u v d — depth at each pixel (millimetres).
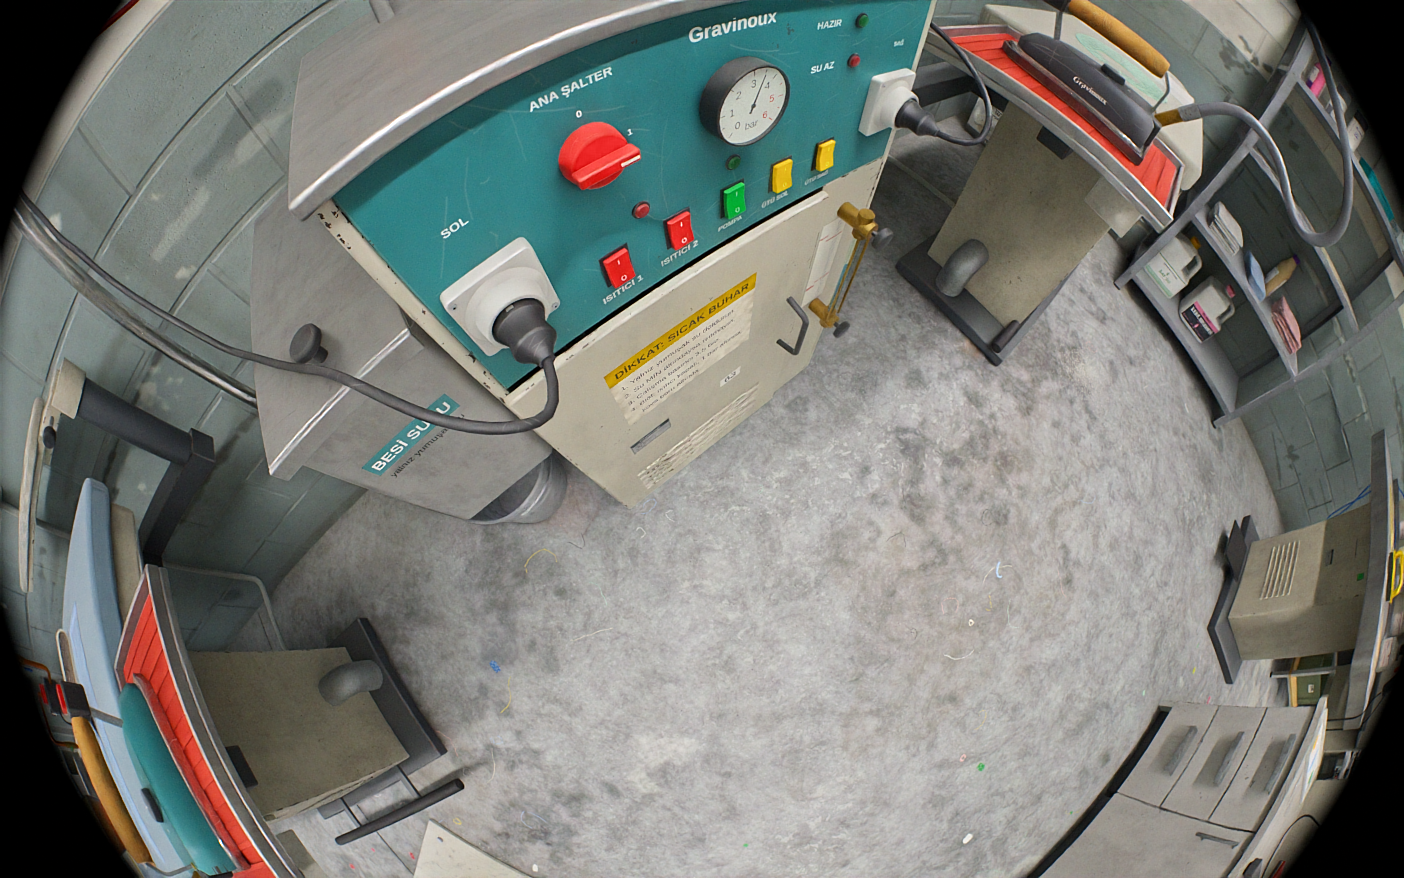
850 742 846
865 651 917
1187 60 475
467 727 854
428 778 793
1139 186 251
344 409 261
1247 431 1043
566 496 1043
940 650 907
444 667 903
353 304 277
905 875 692
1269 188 468
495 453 486
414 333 282
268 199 376
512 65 149
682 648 931
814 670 908
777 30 223
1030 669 869
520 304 259
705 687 901
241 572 772
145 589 145
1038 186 736
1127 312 1218
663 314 425
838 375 1131
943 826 740
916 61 326
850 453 1066
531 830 763
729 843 763
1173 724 625
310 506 888
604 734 863
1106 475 1025
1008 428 1079
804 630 939
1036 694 844
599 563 993
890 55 301
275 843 103
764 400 964
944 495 1027
